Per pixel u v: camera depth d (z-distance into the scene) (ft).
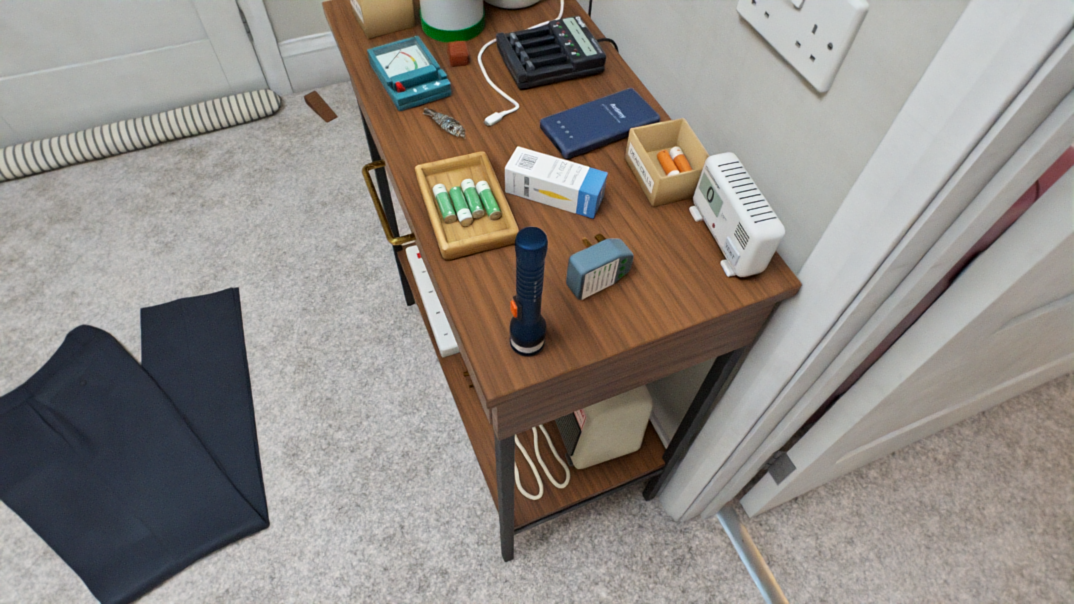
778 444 3.250
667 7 2.576
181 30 5.784
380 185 4.036
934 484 4.479
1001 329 2.585
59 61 5.599
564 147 2.497
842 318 2.185
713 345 2.457
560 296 2.166
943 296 2.289
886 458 4.576
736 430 3.072
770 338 2.523
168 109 6.281
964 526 4.323
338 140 6.239
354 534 4.187
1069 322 3.244
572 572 4.094
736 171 2.167
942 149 1.596
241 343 4.926
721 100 2.438
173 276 5.291
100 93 5.912
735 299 2.179
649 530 4.253
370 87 2.745
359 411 4.670
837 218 1.978
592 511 4.314
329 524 4.218
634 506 4.340
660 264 2.253
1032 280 2.093
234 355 4.865
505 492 2.908
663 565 4.132
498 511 3.596
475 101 2.711
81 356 4.702
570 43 2.792
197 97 6.302
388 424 4.621
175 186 5.849
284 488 4.341
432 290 4.301
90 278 5.258
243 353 4.893
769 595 4.036
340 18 3.020
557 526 4.253
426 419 4.650
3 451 4.352
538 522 3.630
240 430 4.533
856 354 2.443
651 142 2.512
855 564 4.166
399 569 4.075
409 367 4.882
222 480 4.289
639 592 4.038
